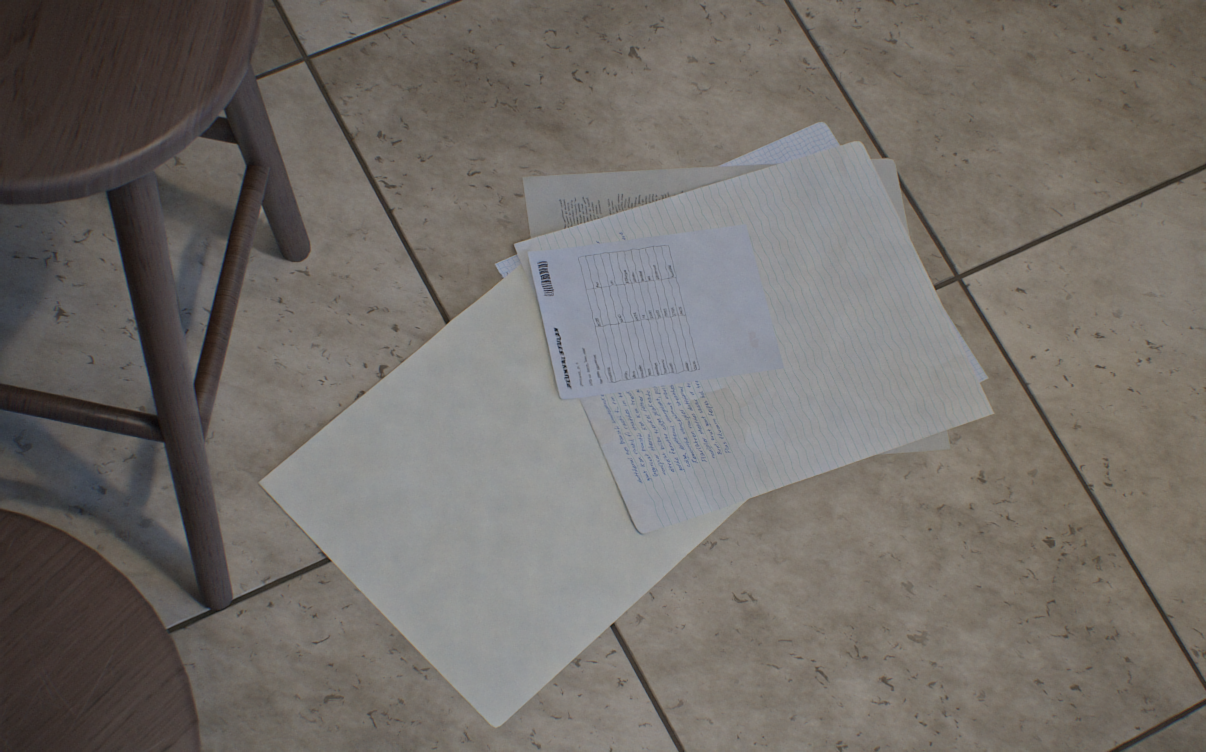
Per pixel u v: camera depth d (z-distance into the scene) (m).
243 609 2.269
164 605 2.260
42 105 1.718
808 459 2.404
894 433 2.428
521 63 2.534
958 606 2.368
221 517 2.300
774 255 2.486
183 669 1.577
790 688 2.313
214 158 2.444
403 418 2.362
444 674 2.271
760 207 2.505
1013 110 2.595
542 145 2.500
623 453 2.377
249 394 2.352
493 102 2.512
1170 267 2.548
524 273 2.439
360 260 2.423
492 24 2.548
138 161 1.714
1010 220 2.542
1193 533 2.433
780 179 2.521
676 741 2.280
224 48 1.754
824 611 2.348
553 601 2.312
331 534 2.308
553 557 2.329
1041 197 2.558
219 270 2.398
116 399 2.331
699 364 2.426
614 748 2.267
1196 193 2.588
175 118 1.726
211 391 2.109
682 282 2.459
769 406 2.418
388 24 2.533
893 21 2.618
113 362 2.345
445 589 2.303
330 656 2.263
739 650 2.321
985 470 2.428
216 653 2.249
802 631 2.337
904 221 2.523
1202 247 2.563
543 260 2.445
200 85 1.739
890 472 2.413
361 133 2.477
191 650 2.247
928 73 2.598
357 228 2.436
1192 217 2.575
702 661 2.312
